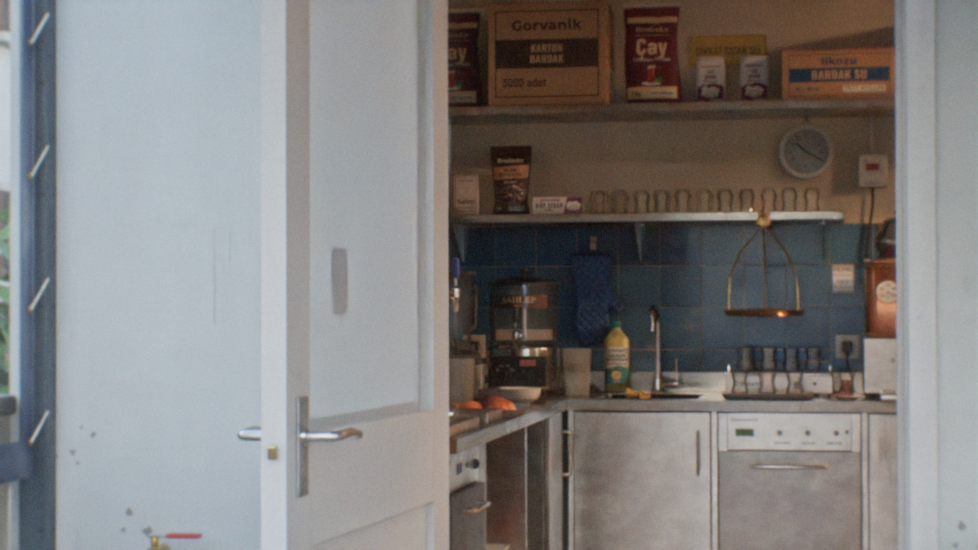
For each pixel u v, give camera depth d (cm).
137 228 382.5
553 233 700.8
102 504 382.9
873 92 649.4
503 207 688.9
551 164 702.1
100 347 383.4
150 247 382.0
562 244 700.1
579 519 634.1
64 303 384.9
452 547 457.9
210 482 379.1
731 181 690.7
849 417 622.7
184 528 379.8
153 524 381.0
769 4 689.3
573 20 666.0
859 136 683.1
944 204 355.5
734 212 666.4
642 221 672.1
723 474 626.5
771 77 688.8
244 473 377.9
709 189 692.0
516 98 668.7
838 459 620.2
